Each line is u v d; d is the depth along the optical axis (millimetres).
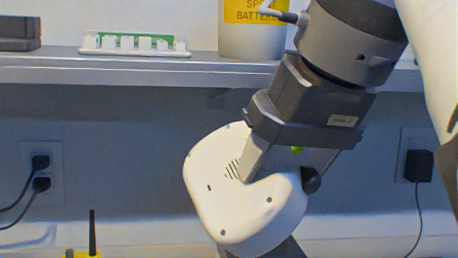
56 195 864
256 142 458
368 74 389
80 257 733
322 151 499
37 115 833
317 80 410
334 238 976
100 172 874
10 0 785
